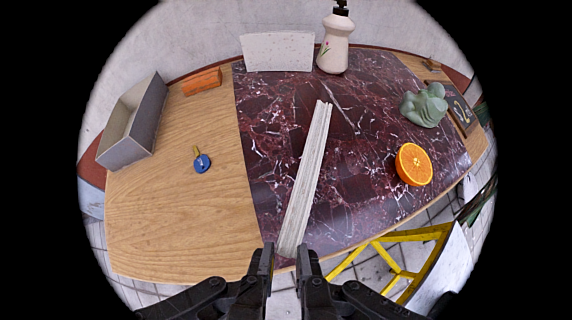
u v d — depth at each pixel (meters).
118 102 0.246
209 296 0.052
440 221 0.949
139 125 0.211
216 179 0.229
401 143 0.245
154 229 0.197
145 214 0.206
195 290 0.054
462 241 0.239
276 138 0.251
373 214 0.201
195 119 0.278
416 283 0.244
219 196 0.219
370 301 0.050
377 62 0.350
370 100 0.284
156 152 0.253
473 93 0.879
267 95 0.289
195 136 0.261
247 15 0.251
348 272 0.884
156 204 0.213
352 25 0.203
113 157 0.197
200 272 0.176
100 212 0.754
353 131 0.254
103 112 0.254
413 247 0.901
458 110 0.288
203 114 0.281
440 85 0.183
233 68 0.336
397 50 0.397
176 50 0.262
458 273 0.198
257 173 0.229
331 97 0.285
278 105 0.278
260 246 0.193
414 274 0.596
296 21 0.295
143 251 0.180
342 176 0.224
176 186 0.226
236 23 0.263
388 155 0.236
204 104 0.292
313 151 0.135
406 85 0.314
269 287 0.076
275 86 0.299
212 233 0.199
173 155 0.248
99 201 0.614
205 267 0.180
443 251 0.243
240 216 0.208
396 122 0.263
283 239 0.110
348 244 0.188
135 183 0.228
